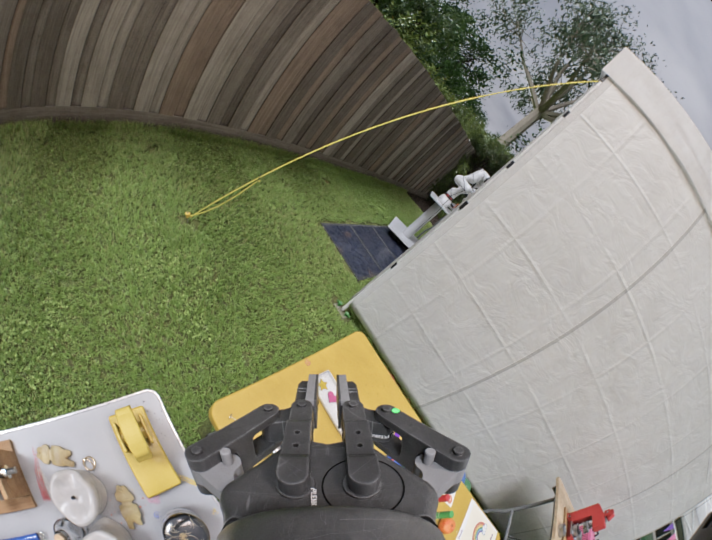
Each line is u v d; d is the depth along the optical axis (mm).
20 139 503
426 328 1346
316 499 70
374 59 1971
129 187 1059
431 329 1330
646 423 617
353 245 2312
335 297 1740
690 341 488
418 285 1345
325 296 1679
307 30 1426
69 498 92
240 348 1072
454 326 1254
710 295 405
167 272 1022
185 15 843
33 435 116
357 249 2317
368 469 79
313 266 1771
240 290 1266
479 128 4770
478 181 2805
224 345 1035
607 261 786
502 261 1082
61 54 441
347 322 1669
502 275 1089
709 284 410
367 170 3719
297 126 2304
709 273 408
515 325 1072
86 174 868
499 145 4649
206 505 250
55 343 488
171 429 294
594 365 841
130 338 743
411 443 108
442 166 5029
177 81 1226
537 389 1019
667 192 539
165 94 1248
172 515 179
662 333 609
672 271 568
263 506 63
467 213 1146
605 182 740
